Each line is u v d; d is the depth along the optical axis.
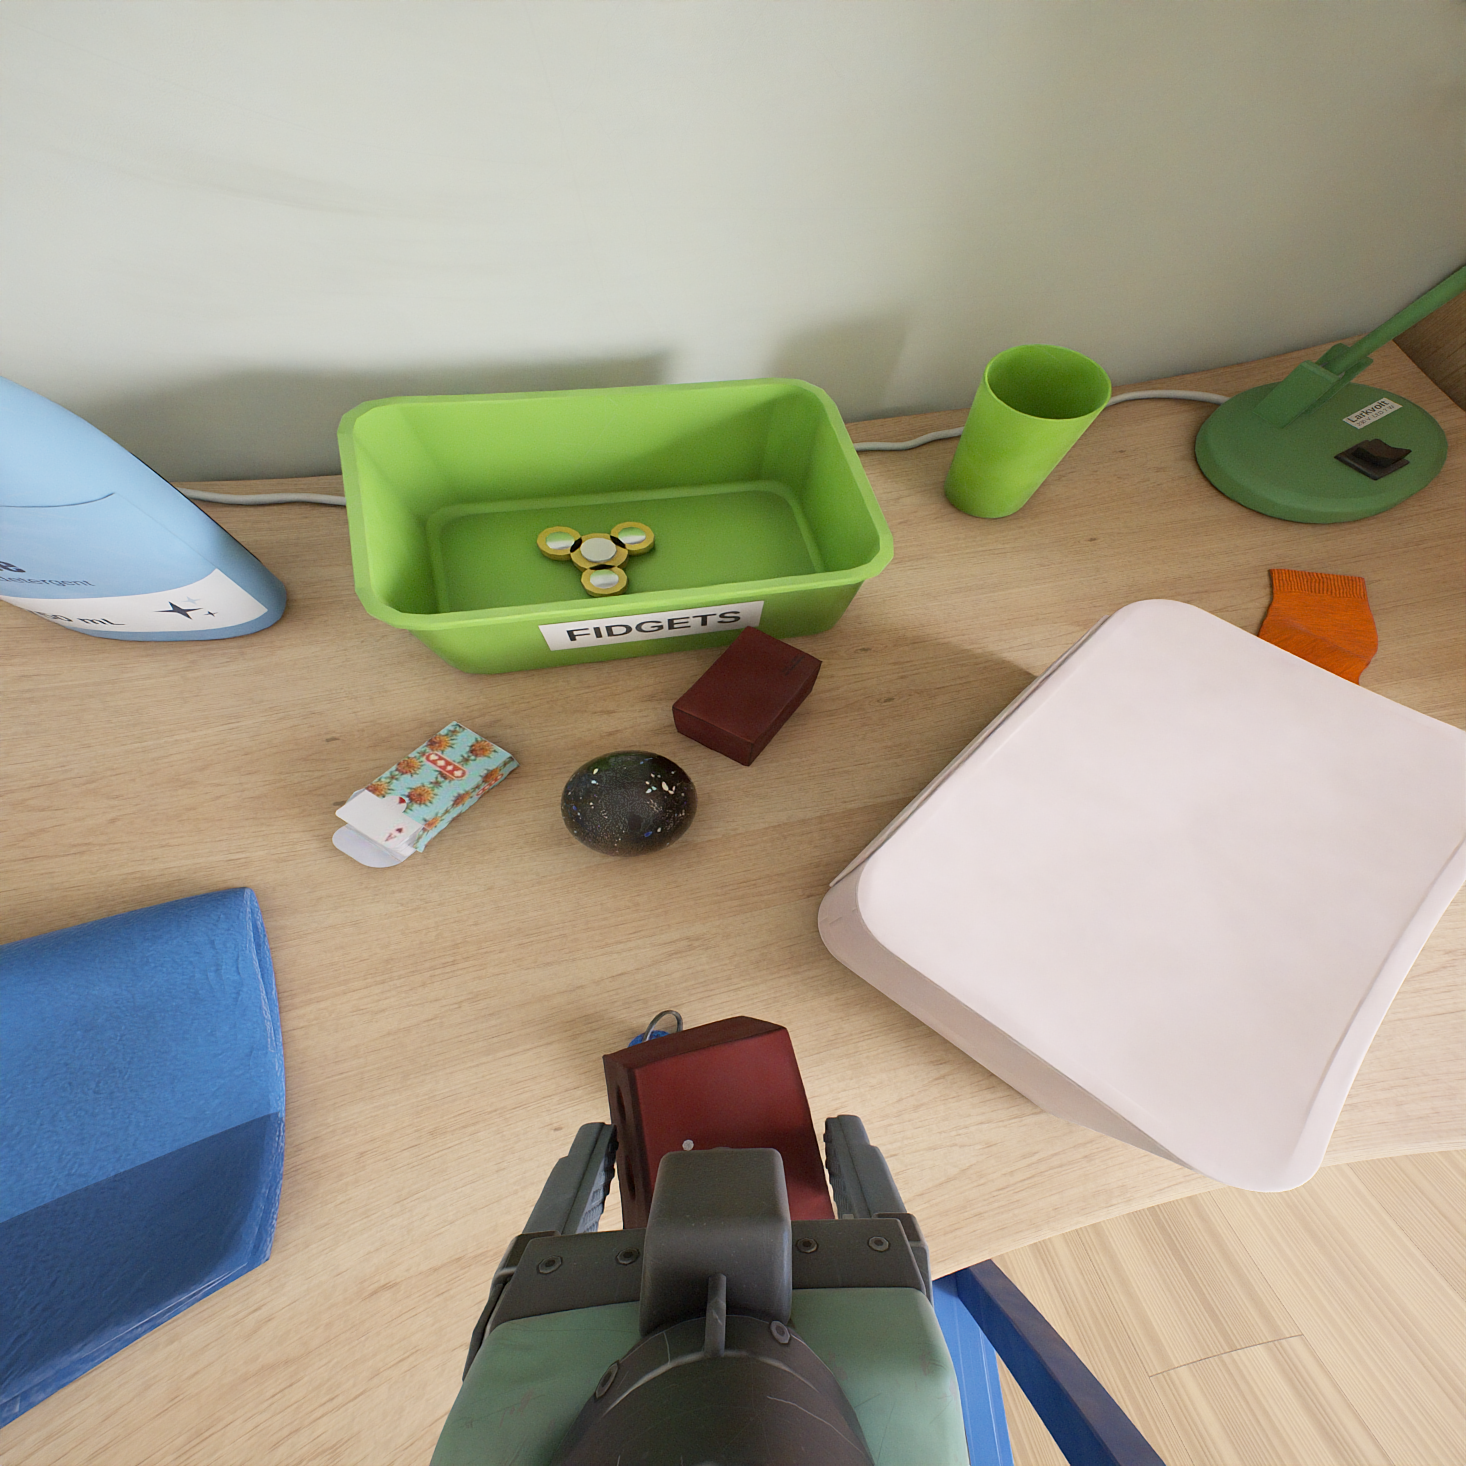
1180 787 0.331
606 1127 0.227
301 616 0.460
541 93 0.375
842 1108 0.364
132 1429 0.317
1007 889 0.303
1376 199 0.567
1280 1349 0.971
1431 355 0.654
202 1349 0.322
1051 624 0.507
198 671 0.438
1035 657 0.494
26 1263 0.321
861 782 0.441
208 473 0.512
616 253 0.432
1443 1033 0.408
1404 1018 0.409
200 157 0.379
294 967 0.372
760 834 0.421
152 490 0.366
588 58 0.371
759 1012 0.379
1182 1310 0.969
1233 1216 1.011
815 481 0.492
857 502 0.434
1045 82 0.429
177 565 0.386
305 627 0.456
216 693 0.432
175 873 0.388
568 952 0.384
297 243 0.404
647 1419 0.117
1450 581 0.548
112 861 0.389
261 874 0.390
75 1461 0.316
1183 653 0.365
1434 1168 1.064
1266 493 0.552
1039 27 0.413
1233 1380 0.956
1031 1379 0.628
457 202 0.398
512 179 0.395
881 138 0.421
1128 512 0.559
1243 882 0.314
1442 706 0.501
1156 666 0.360
